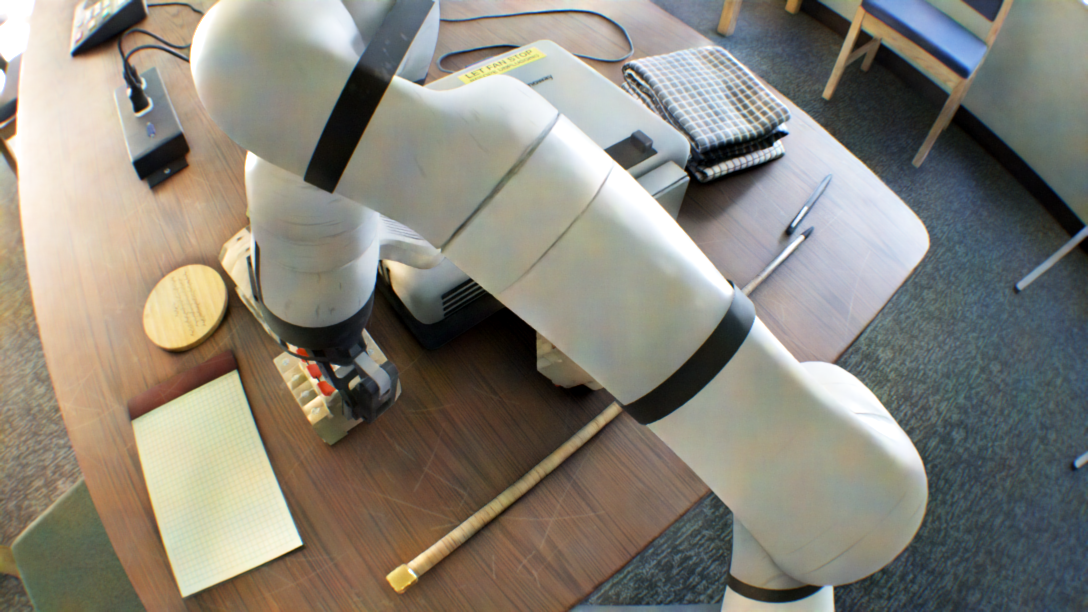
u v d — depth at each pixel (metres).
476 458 0.487
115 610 0.571
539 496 0.473
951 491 1.226
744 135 0.644
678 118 0.646
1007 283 1.624
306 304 0.308
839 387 0.282
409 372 0.525
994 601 1.053
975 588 1.079
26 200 0.618
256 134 0.188
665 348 0.215
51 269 0.558
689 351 0.215
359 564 0.430
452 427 0.500
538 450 0.494
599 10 0.882
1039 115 1.715
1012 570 1.095
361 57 0.172
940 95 2.101
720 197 0.665
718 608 0.820
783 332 0.571
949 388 1.391
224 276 0.568
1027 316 1.554
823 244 0.639
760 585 0.338
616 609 0.817
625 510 0.470
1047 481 1.230
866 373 1.405
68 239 0.583
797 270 0.616
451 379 0.524
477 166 0.195
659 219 0.219
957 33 1.634
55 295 0.538
